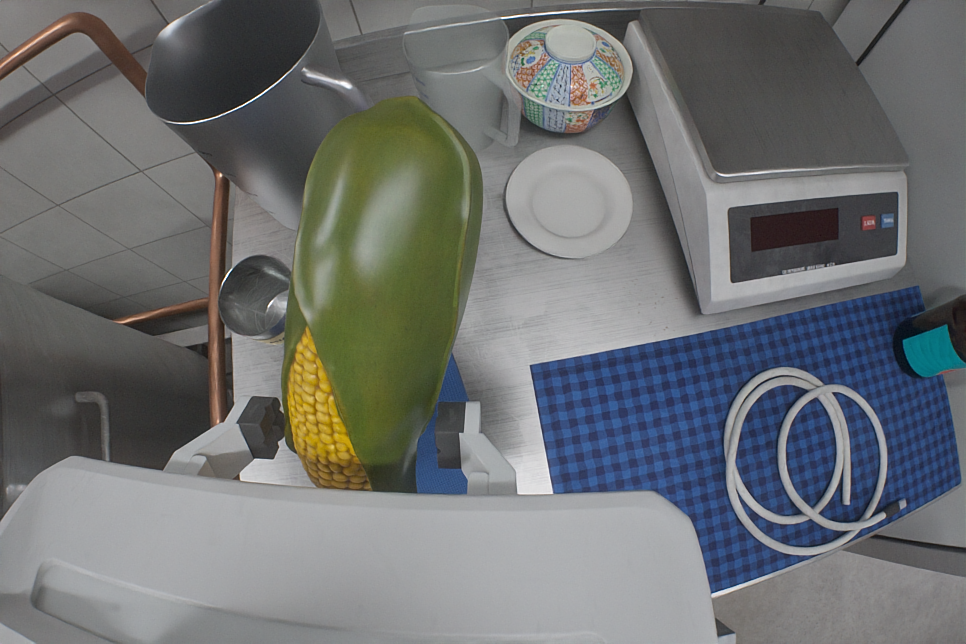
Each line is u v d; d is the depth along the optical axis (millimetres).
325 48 286
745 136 344
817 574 1088
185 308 840
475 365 411
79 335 466
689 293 419
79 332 471
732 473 362
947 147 352
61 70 369
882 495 355
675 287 421
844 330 401
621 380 400
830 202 353
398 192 120
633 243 434
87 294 909
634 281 424
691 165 361
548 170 446
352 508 109
